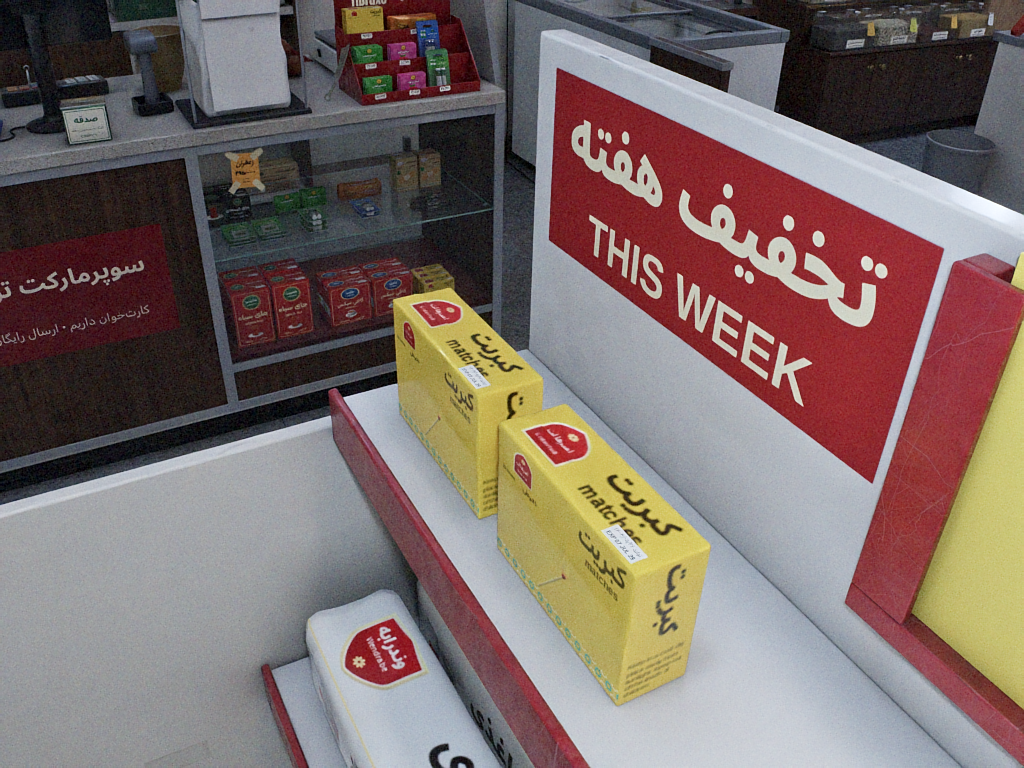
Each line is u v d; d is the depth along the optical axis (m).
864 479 0.347
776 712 0.354
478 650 0.391
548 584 0.384
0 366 2.187
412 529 0.437
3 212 2.017
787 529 0.396
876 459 0.338
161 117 2.223
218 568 0.556
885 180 0.303
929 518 0.302
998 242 0.271
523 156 4.509
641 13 3.881
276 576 0.583
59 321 2.205
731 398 0.410
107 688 0.561
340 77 2.430
